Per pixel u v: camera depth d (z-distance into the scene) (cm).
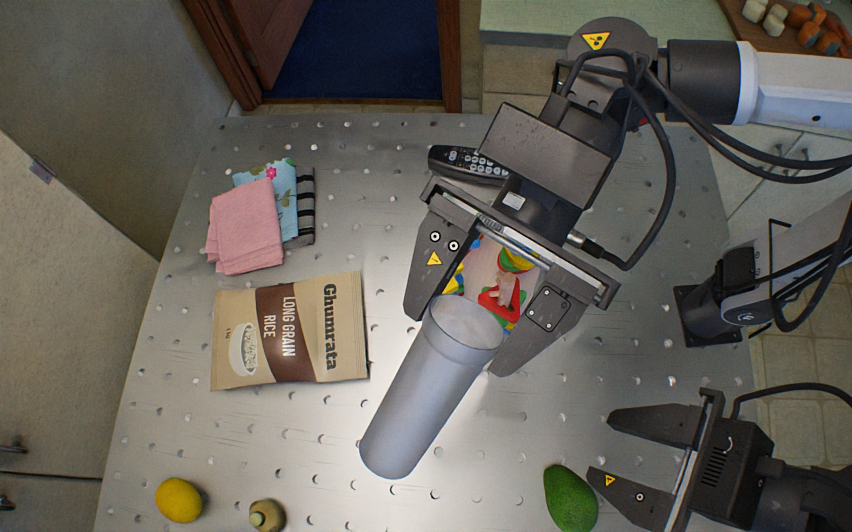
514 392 57.3
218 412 59.2
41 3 93.6
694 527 47.6
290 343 57.7
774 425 127.9
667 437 35.6
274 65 208.4
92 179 123.6
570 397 56.3
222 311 61.9
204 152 79.6
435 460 54.6
